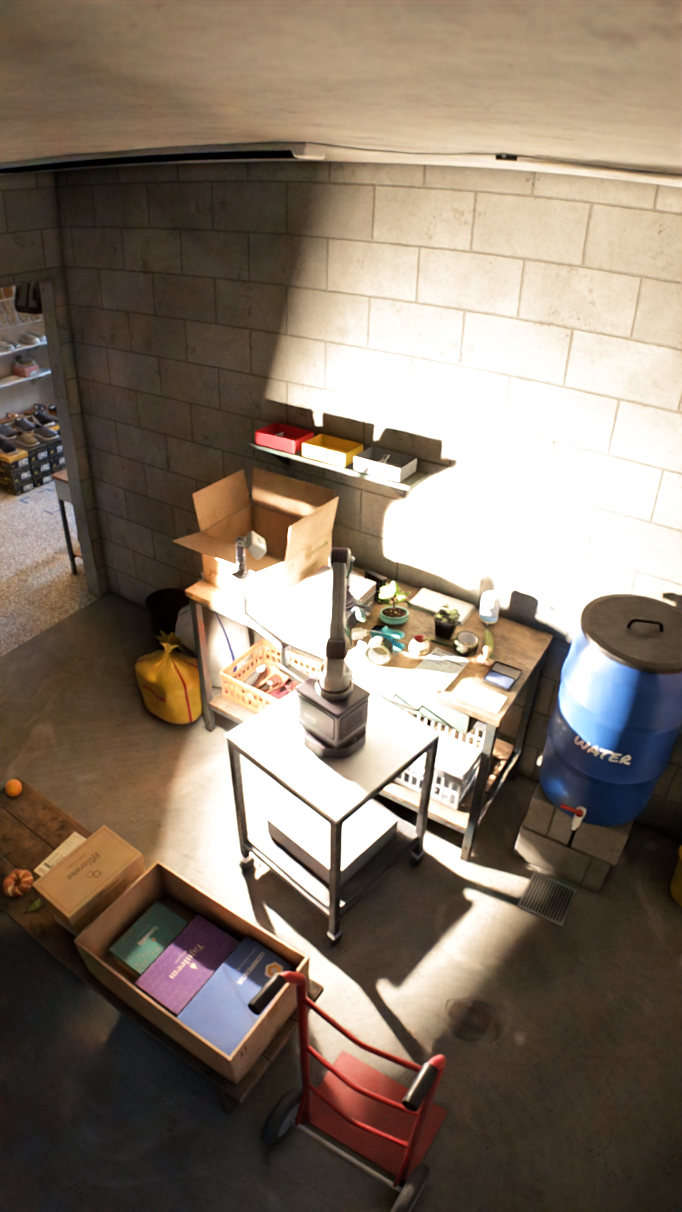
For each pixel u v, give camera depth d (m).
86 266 3.336
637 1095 1.992
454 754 3.111
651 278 2.060
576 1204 1.700
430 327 2.539
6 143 1.032
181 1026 1.638
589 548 2.595
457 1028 2.217
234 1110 1.936
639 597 2.486
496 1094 2.014
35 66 0.382
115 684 3.721
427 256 2.418
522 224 2.194
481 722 3.026
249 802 3.077
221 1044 1.664
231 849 2.847
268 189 2.619
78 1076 1.974
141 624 4.217
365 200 2.438
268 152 1.336
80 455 3.960
